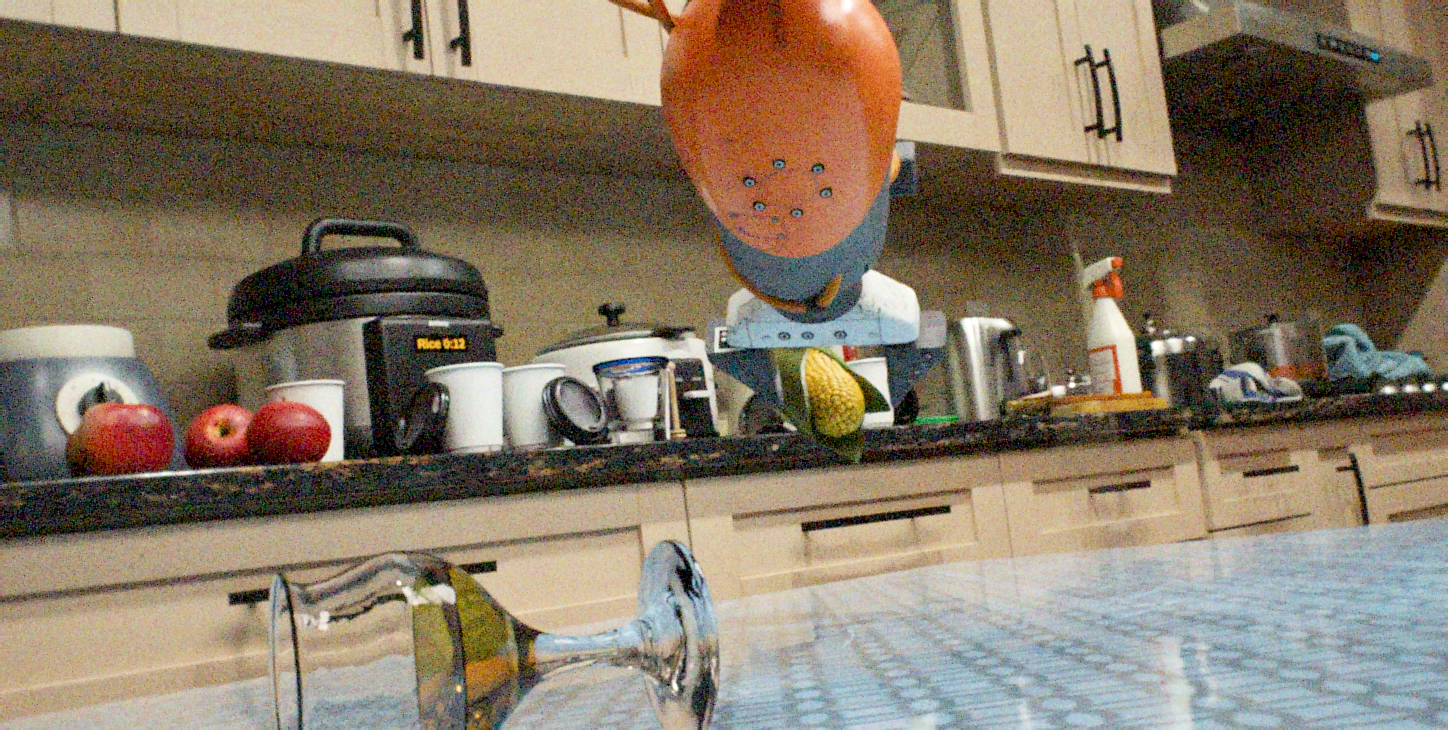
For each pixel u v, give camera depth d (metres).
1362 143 3.684
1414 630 0.528
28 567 1.174
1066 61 2.807
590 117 2.099
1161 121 3.008
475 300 1.756
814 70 0.744
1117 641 0.615
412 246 1.830
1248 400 2.588
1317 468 2.630
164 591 1.250
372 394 1.639
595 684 0.715
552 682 0.757
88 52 1.623
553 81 1.968
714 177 0.795
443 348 1.675
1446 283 4.068
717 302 2.554
